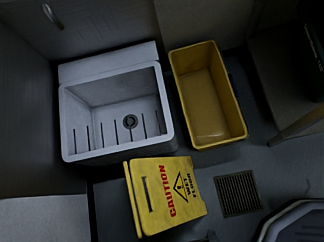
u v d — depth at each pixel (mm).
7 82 789
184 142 1237
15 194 715
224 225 1097
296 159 1132
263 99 1240
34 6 804
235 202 1114
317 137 1146
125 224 1164
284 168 1128
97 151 955
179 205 825
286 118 979
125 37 1035
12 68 829
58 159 986
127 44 1084
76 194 1067
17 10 812
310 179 1098
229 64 1326
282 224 835
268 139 1178
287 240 818
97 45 1051
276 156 1149
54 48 1016
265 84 1034
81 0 811
